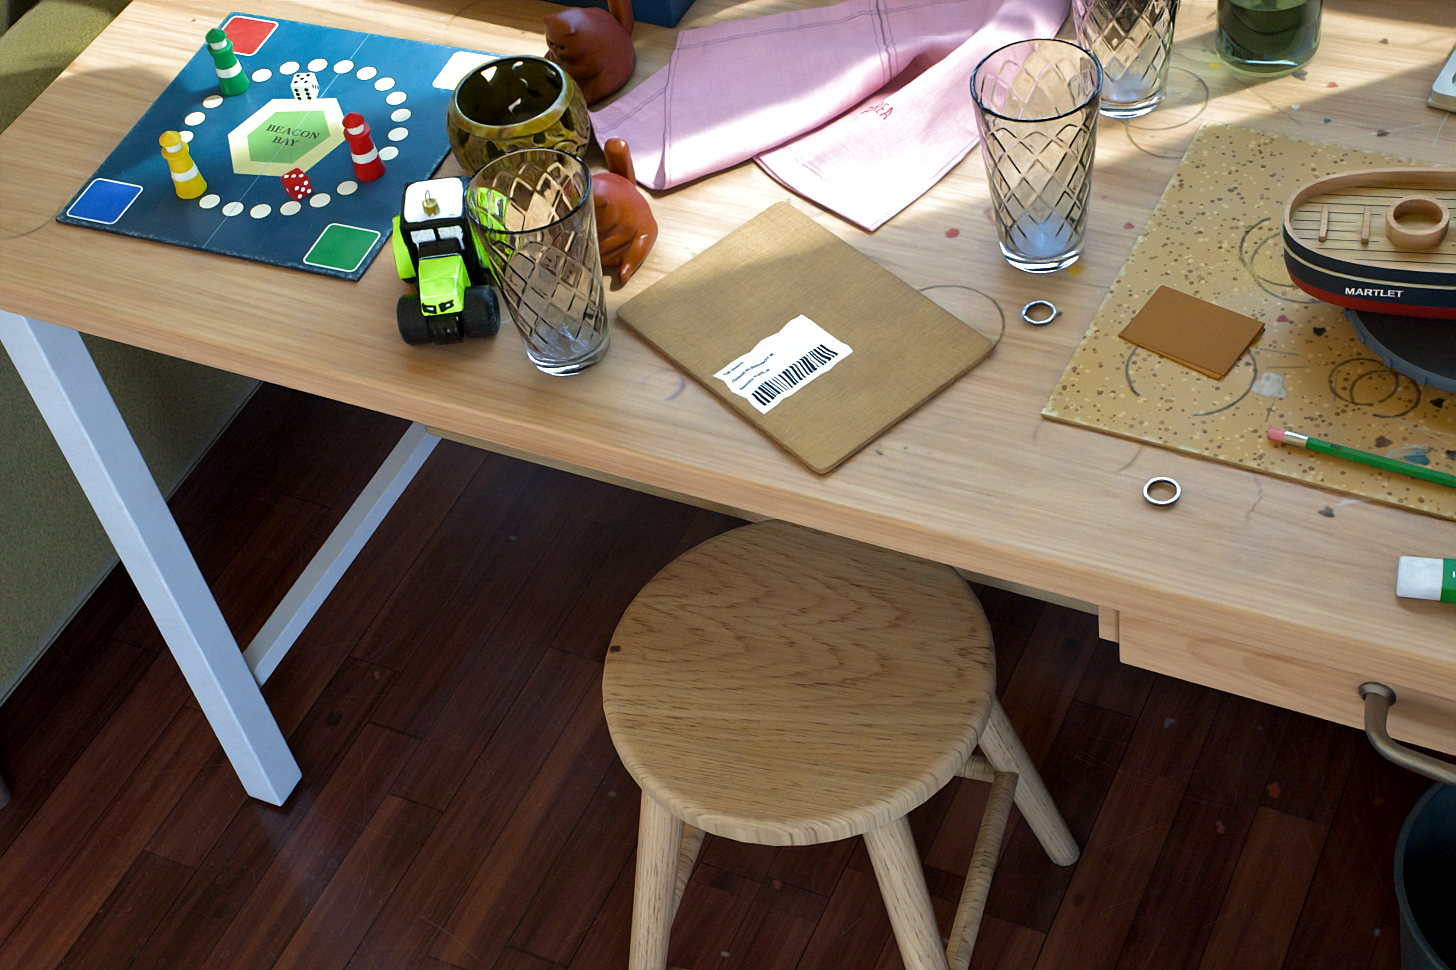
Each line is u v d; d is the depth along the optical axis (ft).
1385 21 5.152
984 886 5.911
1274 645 4.131
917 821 6.799
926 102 5.062
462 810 7.058
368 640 7.575
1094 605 6.513
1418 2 5.179
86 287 5.164
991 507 4.353
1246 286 4.642
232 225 5.222
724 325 4.771
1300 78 5.060
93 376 5.799
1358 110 4.966
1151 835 6.659
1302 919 6.414
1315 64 5.088
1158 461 4.373
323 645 7.588
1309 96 5.020
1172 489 4.321
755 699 5.363
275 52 5.650
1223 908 6.469
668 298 4.852
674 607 5.578
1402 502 4.211
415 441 7.408
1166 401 4.461
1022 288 4.744
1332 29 5.160
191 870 7.052
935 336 4.662
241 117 5.491
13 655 6.905
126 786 7.307
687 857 6.089
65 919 6.998
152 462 7.255
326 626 7.642
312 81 5.471
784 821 5.113
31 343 5.589
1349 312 4.450
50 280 5.197
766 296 4.813
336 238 5.141
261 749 6.941
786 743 5.263
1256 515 4.250
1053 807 6.385
